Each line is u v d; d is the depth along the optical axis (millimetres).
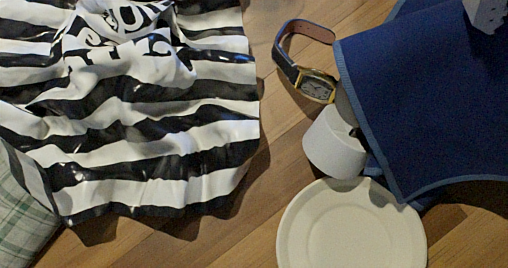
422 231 405
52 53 424
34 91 442
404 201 402
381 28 343
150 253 425
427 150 379
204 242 425
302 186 430
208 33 436
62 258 426
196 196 423
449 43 330
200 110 420
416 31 331
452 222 422
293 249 413
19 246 409
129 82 383
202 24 449
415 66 340
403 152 374
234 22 452
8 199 406
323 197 419
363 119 355
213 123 413
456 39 327
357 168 397
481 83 334
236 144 401
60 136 423
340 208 422
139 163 428
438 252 418
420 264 402
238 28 449
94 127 411
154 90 389
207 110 418
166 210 390
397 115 359
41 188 377
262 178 432
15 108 407
